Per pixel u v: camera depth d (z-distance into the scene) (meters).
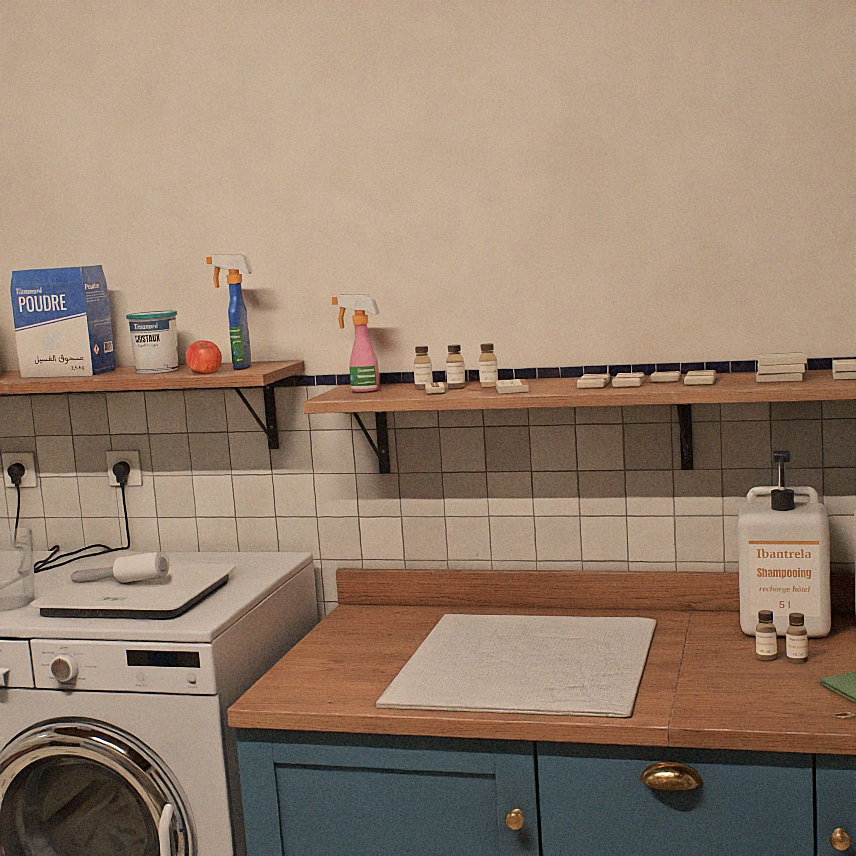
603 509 2.721
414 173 2.702
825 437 2.576
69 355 2.798
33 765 2.459
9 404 3.051
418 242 2.726
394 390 2.679
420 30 2.646
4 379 2.842
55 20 2.852
